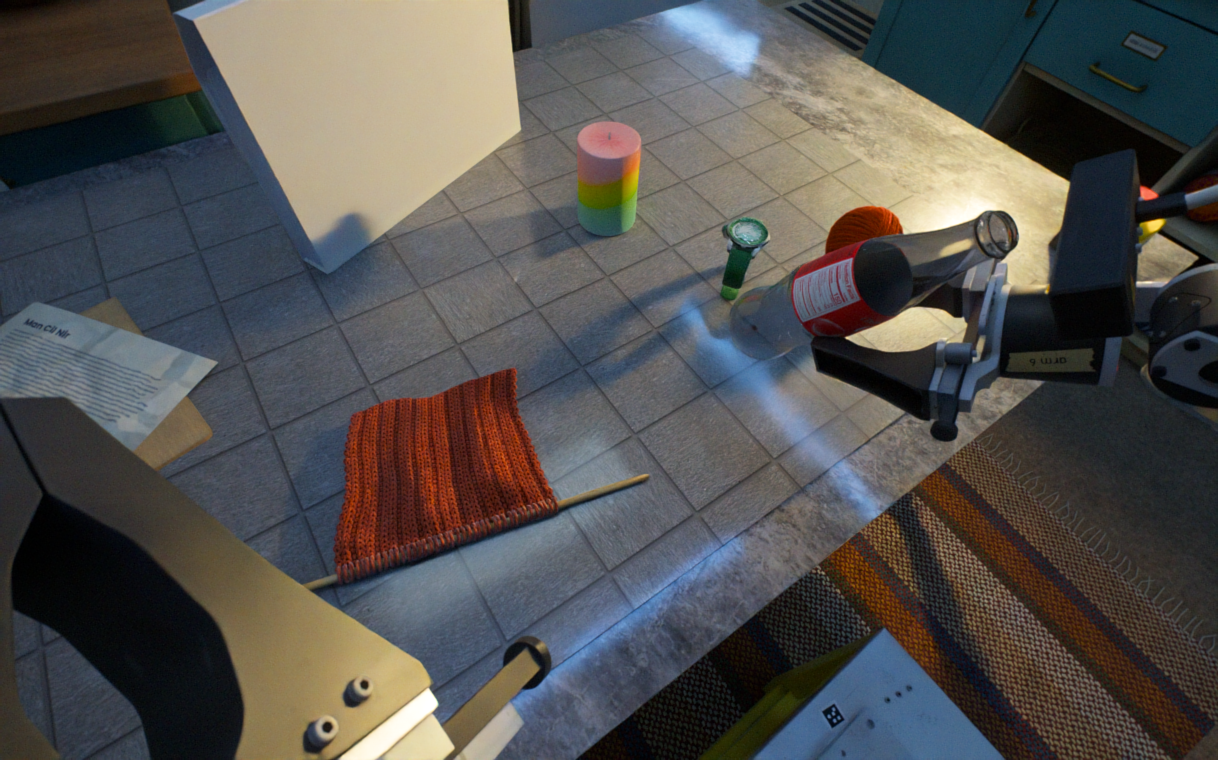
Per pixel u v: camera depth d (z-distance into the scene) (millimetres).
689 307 587
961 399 309
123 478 96
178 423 480
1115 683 1056
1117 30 1210
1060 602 1137
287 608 101
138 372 507
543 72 840
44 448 90
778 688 905
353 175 558
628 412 511
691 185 703
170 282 574
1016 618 1115
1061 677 1058
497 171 701
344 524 429
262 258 599
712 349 557
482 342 549
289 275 587
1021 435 1364
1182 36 1132
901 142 782
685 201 684
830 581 1140
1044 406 1416
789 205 689
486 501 448
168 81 683
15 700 67
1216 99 1129
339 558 418
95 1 773
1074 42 1279
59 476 88
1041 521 1235
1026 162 768
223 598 94
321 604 106
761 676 1036
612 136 582
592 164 570
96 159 717
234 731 84
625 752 960
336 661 100
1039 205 715
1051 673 1061
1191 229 1285
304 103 482
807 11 1952
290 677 93
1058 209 712
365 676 100
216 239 612
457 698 378
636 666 396
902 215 688
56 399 97
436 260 609
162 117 723
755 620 1091
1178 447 1365
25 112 634
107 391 494
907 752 568
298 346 536
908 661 625
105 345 522
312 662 97
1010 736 1000
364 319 558
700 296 596
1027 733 1004
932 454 503
